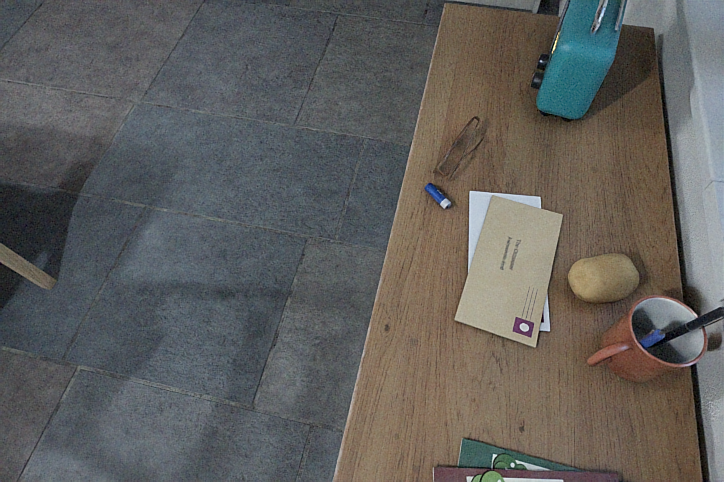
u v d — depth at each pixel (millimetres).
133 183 1714
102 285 1517
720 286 578
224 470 1242
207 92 1936
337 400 1324
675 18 912
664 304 573
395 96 1902
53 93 1952
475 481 544
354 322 1436
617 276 625
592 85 736
